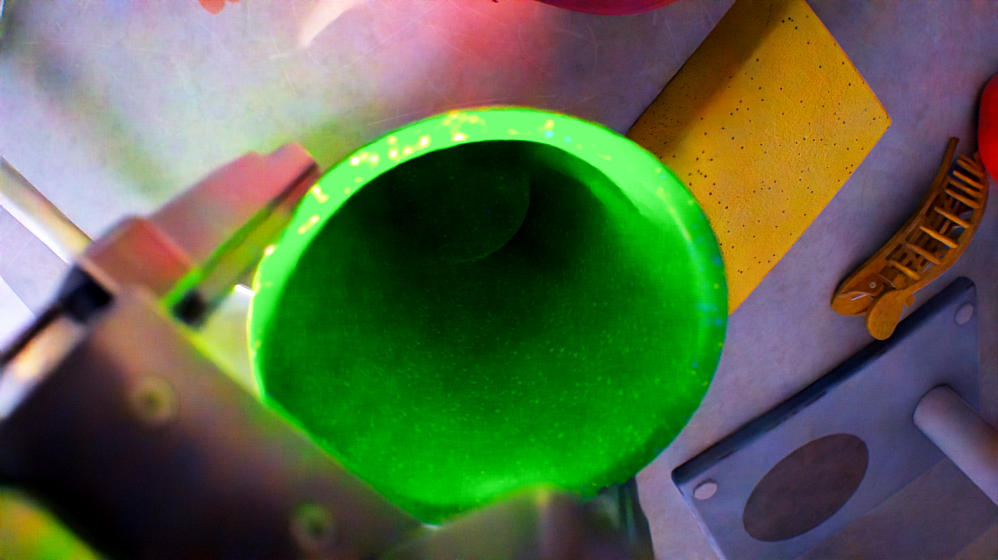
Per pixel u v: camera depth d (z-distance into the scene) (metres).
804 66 0.151
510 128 0.081
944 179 0.205
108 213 0.178
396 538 0.052
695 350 0.103
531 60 0.176
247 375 0.208
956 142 0.202
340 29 0.165
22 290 0.185
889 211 0.215
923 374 0.244
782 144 0.160
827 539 0.311
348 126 0.178
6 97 0.156
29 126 0.161
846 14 0.179
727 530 0.269
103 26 0.153
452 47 0.172
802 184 0.166
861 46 0.184
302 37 0.165
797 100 0.155
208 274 0.062
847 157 0.164
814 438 0.249
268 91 0.170
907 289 0.202
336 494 0.050
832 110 0.157
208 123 0.171
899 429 0.259
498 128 0.081
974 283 0.240
